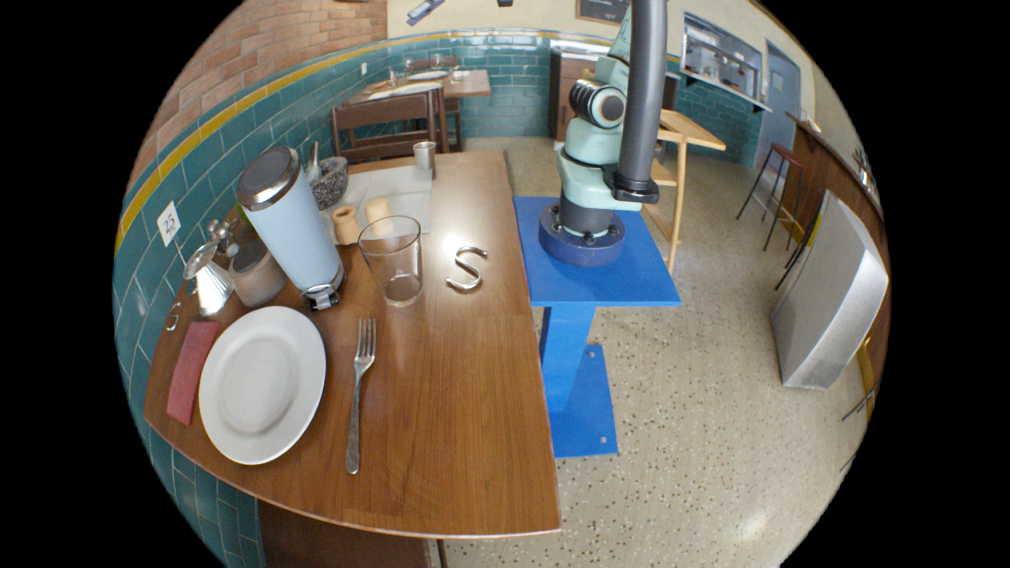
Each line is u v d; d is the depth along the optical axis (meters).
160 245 0.383
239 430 0.282
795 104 2.182
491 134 2.854
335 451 0.300
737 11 1.420
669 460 0.954
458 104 2.211
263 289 0.433
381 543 0.435
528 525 0.256
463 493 0.280
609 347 1.309
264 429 0.292
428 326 0.424
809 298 0.970
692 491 0.849
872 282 0.500
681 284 1.558
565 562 0.732
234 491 0.518
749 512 0.705
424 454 0.308
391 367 0.381
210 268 0.418
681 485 0.876
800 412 0.954
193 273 0.372
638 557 0.706
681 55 2.159
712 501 0.799
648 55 0.310
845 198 1.110
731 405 1.070
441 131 1.131
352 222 0.519
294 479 0.266
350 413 0.335
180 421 0.262
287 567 0.328
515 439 0.322
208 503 0.357
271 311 0.410
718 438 0.979
